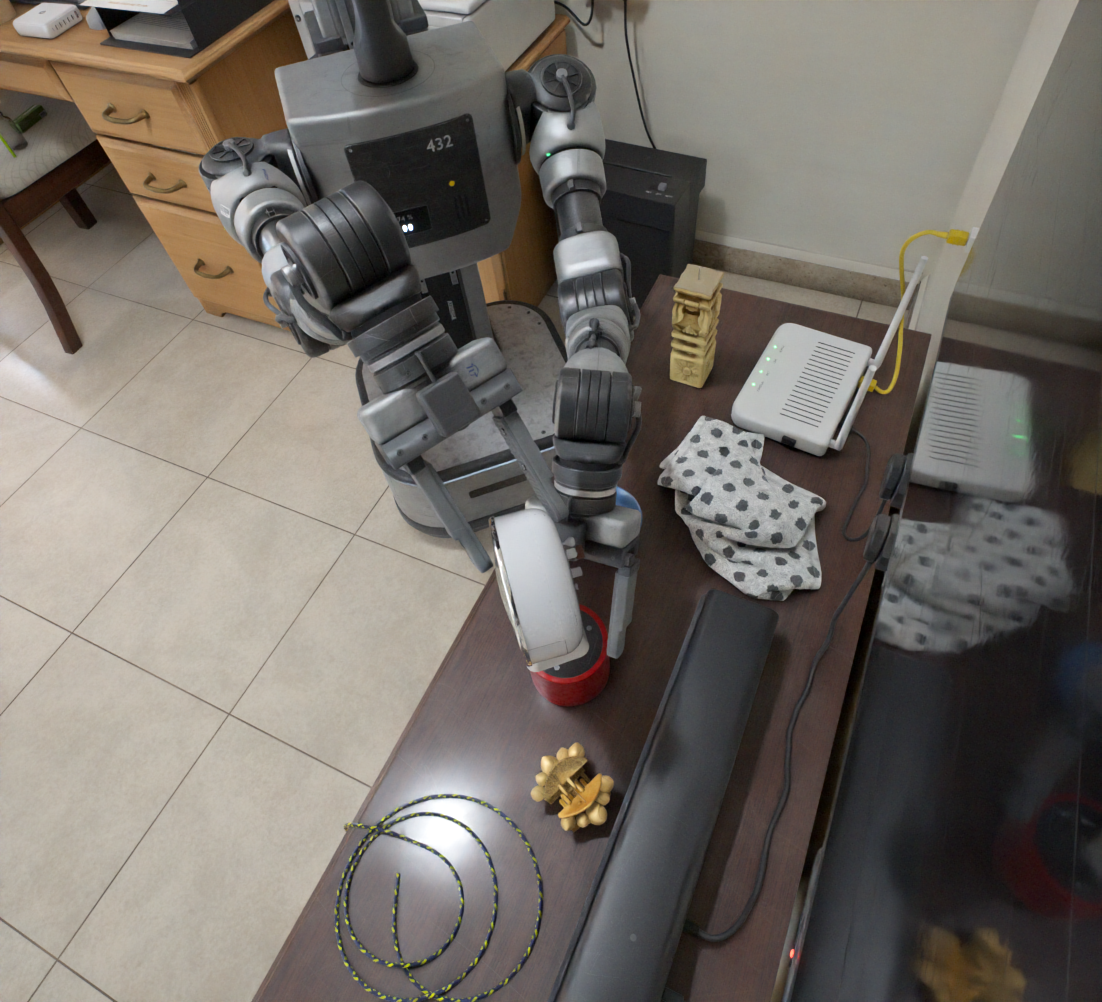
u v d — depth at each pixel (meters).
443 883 0.723
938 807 0.208
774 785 0.749
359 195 0.497
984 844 0.167
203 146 1.556
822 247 1.885
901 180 1.672
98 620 1.565
